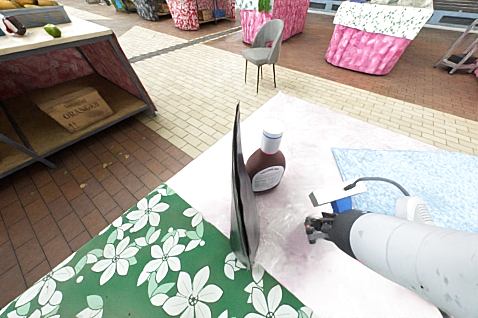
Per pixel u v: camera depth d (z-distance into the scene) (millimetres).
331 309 299
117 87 2073
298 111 717
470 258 97
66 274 326
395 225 159
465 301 99
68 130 1455
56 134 1482
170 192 448
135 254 350
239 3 3475
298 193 454
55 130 1517
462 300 100
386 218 175
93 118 1565
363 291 316
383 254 154
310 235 266
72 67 2164
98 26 1349
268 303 302
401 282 143
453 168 513
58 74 2099
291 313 294
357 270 339
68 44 1174
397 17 2275
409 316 294
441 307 115
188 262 342
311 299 308
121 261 342
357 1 2436
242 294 310
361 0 2404
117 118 1669
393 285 323
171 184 467
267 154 309
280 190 459
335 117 691
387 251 150
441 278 109
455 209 423
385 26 2394
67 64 2118
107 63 1915
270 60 2081
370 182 475
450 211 419
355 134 621
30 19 1283
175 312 292
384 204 430
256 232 246
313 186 469
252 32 3686
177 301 302
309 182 478
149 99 1867
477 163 527
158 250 356
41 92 1966
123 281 320
